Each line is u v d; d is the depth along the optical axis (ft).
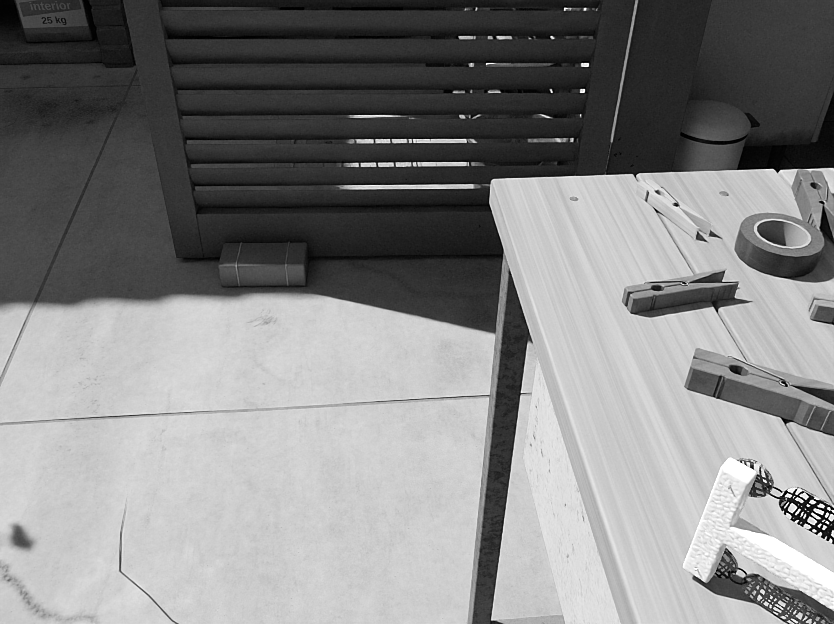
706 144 6.296
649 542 1.272
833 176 2.198
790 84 6.841
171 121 5.599
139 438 4.920
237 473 4.725
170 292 6.047
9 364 5.418
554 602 4.109
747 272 1.844
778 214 1.929
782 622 1.170
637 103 5.813
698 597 1.199
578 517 1.490
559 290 1.778
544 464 1.739
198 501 4.563
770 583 1.156
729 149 6.327
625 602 1.215
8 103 8.521
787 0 6.386
